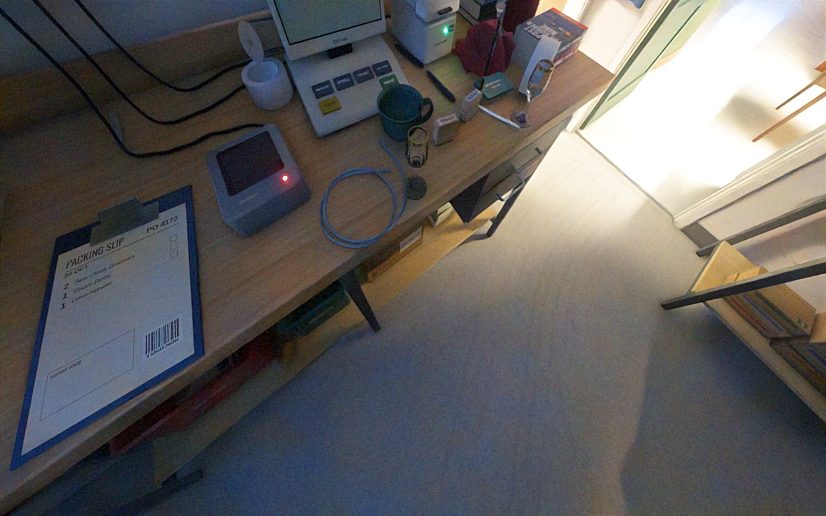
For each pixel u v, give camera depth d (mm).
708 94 2292
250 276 360
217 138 481
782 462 1042
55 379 288
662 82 2345
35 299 331
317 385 1080
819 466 1043
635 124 2032
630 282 1383
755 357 1233
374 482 946
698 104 2210
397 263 1187
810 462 1047
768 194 1200
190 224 390
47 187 411
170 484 807
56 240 366
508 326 1238
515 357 1174
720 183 1774
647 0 1299
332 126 489
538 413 1076
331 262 377
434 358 1154
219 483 922
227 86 555
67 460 273
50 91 457
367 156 480
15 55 427
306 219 409
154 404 309
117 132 462
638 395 1128
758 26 3041
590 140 1912
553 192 1653
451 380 1116
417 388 1095
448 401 1079
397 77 551
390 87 473
